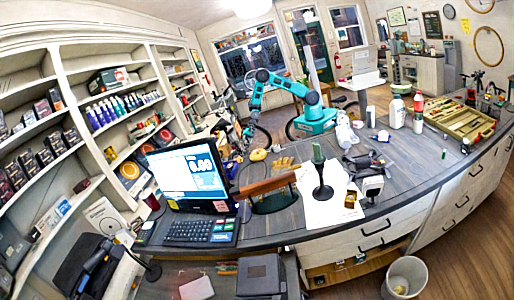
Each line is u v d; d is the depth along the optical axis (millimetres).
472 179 479
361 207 543
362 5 3814
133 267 627
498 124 385
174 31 3119
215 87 5078
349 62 4665
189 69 3042
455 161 460
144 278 615
